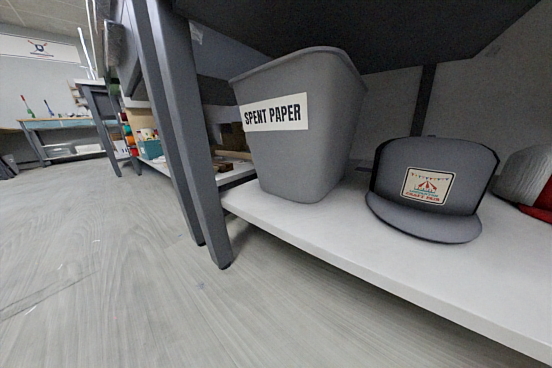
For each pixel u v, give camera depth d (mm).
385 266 147
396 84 545
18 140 2217
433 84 478
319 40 274
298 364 199
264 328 245
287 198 301
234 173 509
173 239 474
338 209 262
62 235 485
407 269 141
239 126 979
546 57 309
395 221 202
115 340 219
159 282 327
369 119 645
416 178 211
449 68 439
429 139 210
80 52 2604
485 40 238
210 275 349
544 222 184
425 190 206
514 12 166
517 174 229
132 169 1579
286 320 256
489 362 173
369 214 241
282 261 386
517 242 156
